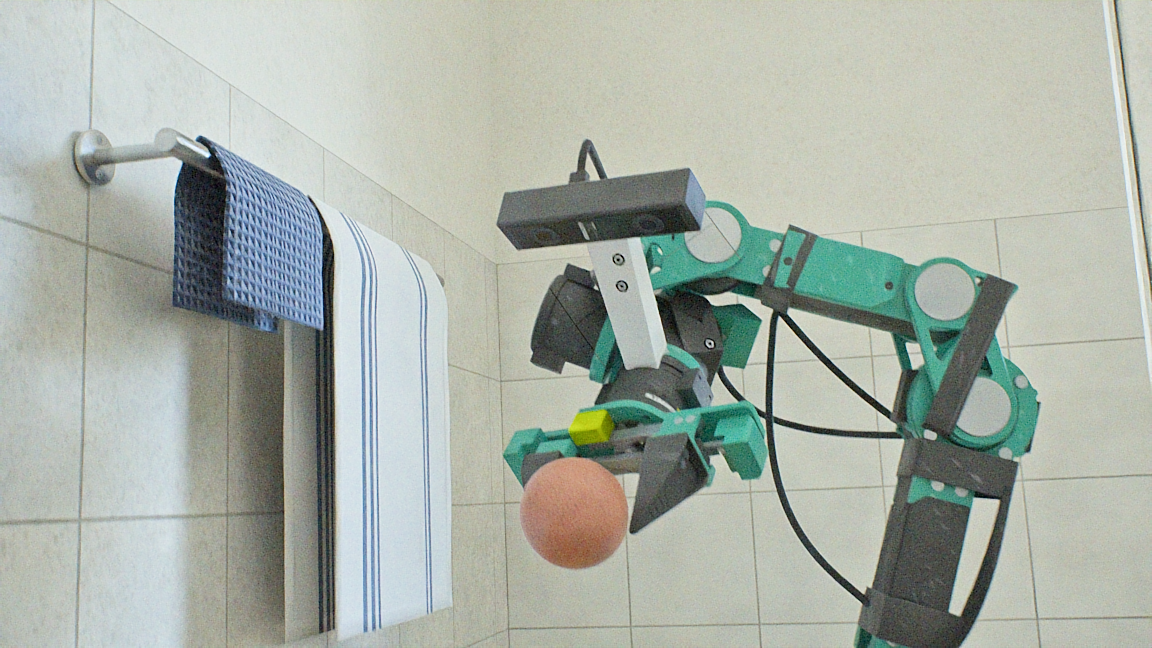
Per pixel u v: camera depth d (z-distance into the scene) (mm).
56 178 591
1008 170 1282
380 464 800
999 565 1223
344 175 962
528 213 666
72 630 576
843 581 743
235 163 643
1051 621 1204
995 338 692
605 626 1310
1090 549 1205
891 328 750
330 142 939
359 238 809
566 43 1429
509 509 1357
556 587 1330
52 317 580
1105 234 1248
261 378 792
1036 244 1264
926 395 702
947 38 1320
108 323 625
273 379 809
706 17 1391
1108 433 1218
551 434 711
